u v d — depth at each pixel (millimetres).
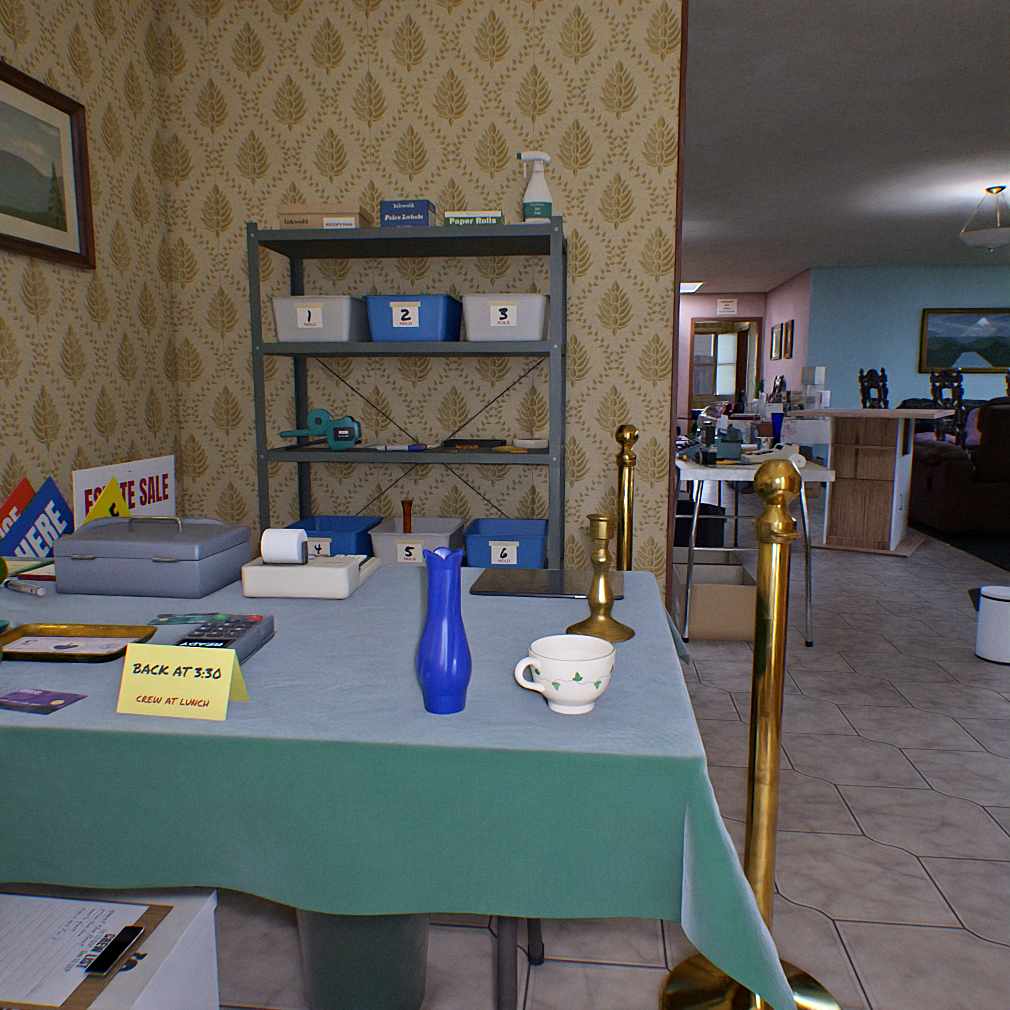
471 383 2732
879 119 4238
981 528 5898
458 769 757
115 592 1306
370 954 1325
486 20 2564
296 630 1124
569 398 2704
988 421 5758
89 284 2341
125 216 2511
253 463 2853
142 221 2604
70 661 983
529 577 1403
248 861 798
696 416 10471
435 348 2365
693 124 4319
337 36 2618
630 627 1118
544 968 1527
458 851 765
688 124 4319
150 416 2668
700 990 1419
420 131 2633
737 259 8851
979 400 9108
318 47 2629
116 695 887
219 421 2844
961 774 2295
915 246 8037
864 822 2041
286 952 1571
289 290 2752
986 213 6518
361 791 766
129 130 2525
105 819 803
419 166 2649
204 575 1297
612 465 2721
